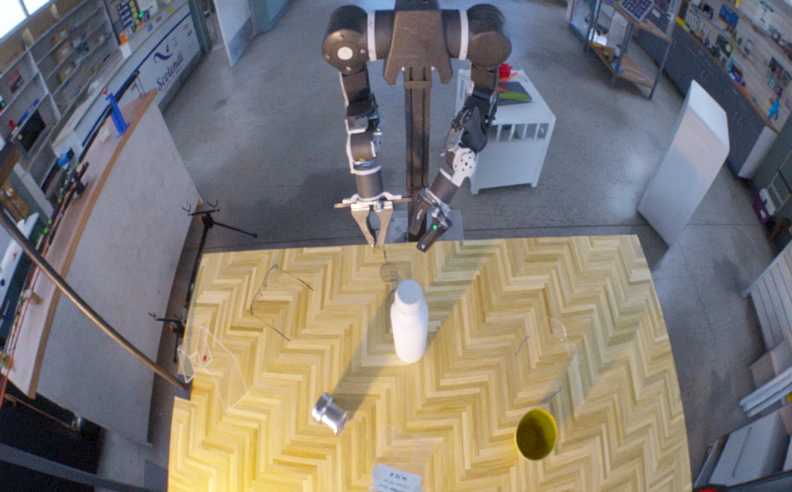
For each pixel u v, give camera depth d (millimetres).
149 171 1319
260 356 720
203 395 654
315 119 2365
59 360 572
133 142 1139
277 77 2797
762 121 1561
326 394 634
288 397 674
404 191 1961
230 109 2581
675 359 1347
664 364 668
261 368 705
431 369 713
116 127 1012
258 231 1832
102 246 932
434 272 837
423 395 684
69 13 1464
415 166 835
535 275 828
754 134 1746
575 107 2509
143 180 1267
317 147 2190
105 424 786
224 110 2587
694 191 1361
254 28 3526
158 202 1430
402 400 679
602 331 738
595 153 2194
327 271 841
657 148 2326
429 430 644
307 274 836
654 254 1721
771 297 1174
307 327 763
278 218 1878
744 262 1656
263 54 3163
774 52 1261
